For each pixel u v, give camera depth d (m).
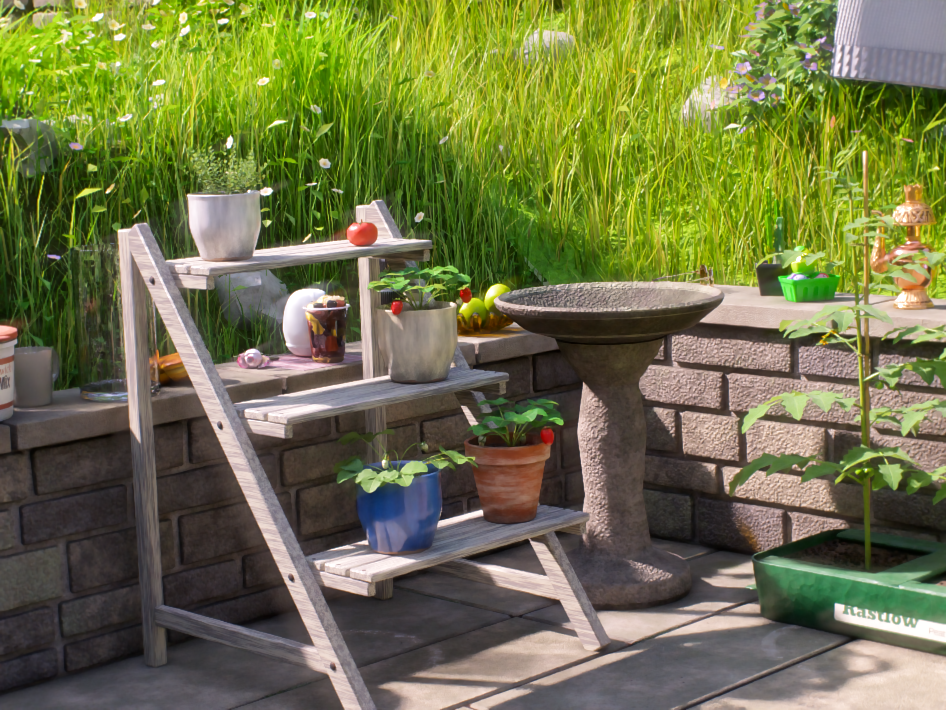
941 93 4.875
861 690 3.302
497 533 3.399
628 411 3.878
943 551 3.736
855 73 1.211
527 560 4.248
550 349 4.362
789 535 4.152
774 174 4.912
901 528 3.952
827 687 3.324
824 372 4.023
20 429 3.395
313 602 3.222
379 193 4.705
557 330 3.757
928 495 3.892
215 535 3.746
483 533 3.403
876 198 4.735
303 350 4.039
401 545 3.260
